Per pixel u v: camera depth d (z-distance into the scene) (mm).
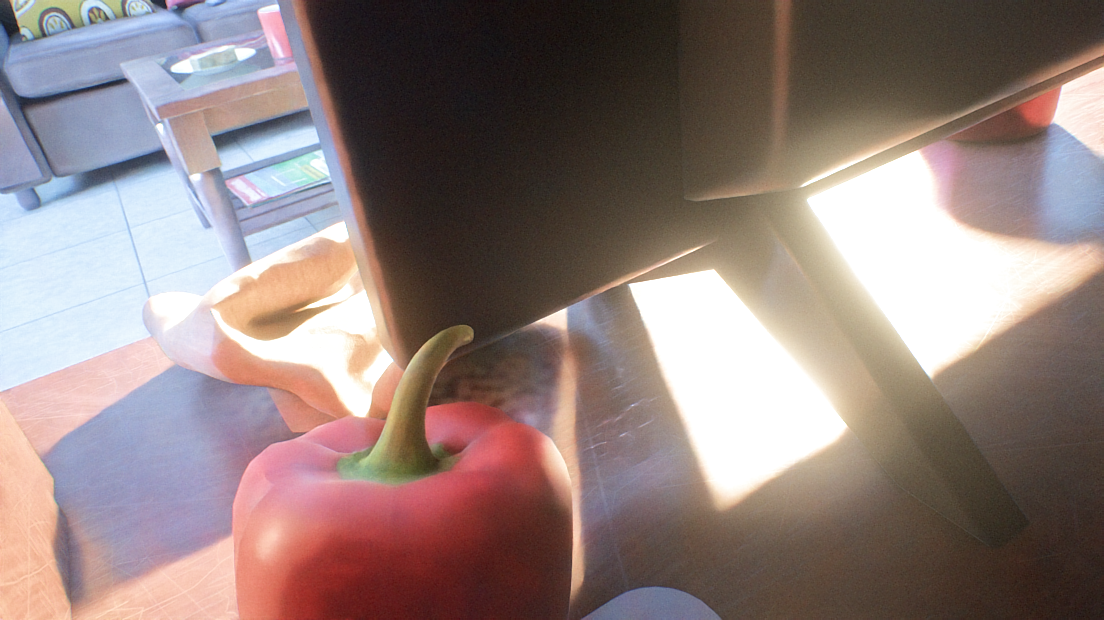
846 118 188
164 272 1773
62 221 2164
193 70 1537
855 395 228
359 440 190
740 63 189
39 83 2114
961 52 202
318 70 169
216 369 275
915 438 214
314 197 1714
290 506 148
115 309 1644
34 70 2097
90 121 2248
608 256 233
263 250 1804
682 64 210
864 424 229
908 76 194
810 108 183
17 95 2202
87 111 2234
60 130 2218
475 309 214
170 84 1495
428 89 182
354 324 291
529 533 151
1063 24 223
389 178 185
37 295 1760
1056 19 220
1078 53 236
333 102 172
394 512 145
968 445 217
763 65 183
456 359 311
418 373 181
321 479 162
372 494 149
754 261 245
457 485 150
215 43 1831
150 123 2332
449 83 184
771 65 181
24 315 1679
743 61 188
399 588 142
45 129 2198
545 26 191
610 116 213
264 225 1598
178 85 1477
